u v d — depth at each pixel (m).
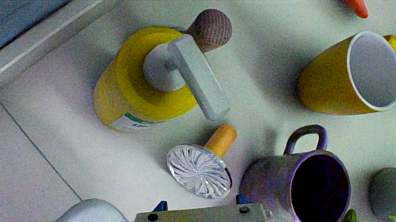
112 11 0.405
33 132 0.357
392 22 0.583
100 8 0.363
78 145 0.372
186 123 0.420
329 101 0.422
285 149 0.437
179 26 0.423
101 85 0.334
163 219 0.221
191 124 0.422
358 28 0.547
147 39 0.282
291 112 0.476
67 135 0.370
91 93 0.385
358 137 0.515
